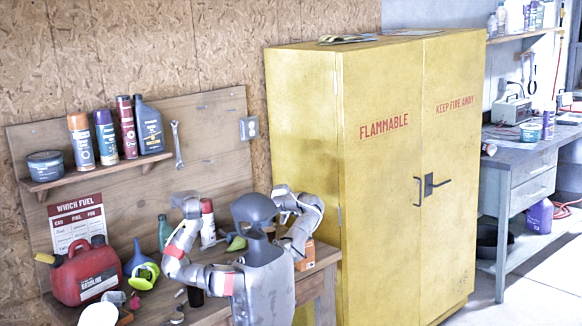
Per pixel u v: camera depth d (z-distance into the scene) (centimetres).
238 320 166.3
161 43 218.3
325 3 273.7
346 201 233.5
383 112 239.1
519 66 419.8
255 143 260.1
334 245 245.5
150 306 189.7
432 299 296.9
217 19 233.5
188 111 228.7
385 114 240.3
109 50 204.9
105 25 202.2
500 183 319.7
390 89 239.3
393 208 257.5
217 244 234.2
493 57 391.9
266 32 252.3
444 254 296.7
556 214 414.1
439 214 285.8
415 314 288.0
